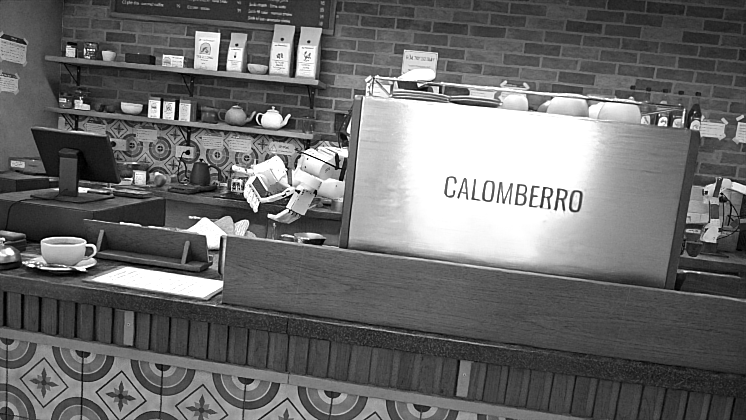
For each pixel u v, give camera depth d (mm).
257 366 1203
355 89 3388
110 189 1818
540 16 3216
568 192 1128
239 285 1152
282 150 3479
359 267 1117
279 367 1197
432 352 1098
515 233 1150
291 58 3274
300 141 3460
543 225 1142
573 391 1133
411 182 1163
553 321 1084
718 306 1044
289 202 1767
